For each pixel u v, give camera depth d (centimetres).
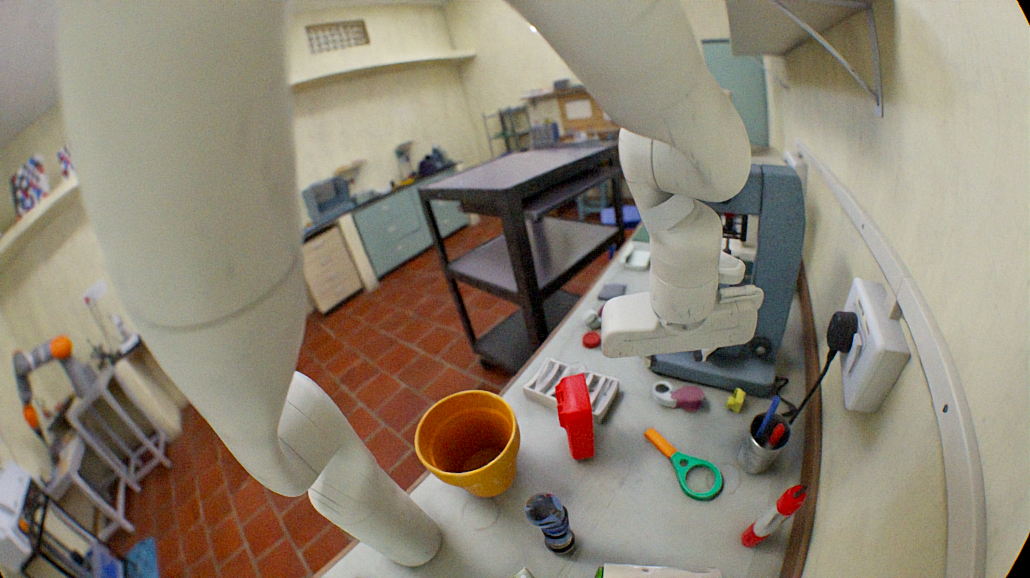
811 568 15.0
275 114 6.9
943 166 8.2
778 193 33.3
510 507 41.0
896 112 14.2
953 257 8.0
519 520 38.8
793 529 23.1
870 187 23.9
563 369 61.6
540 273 127.2
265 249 9.0
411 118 360.8
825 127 40.7
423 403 169.7
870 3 11.0
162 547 75.2
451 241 379.9
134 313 6.4
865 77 19.2
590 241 141.9
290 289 11.5
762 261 39.1
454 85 399.8
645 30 10.1
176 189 5.2
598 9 9.6
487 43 351.5
